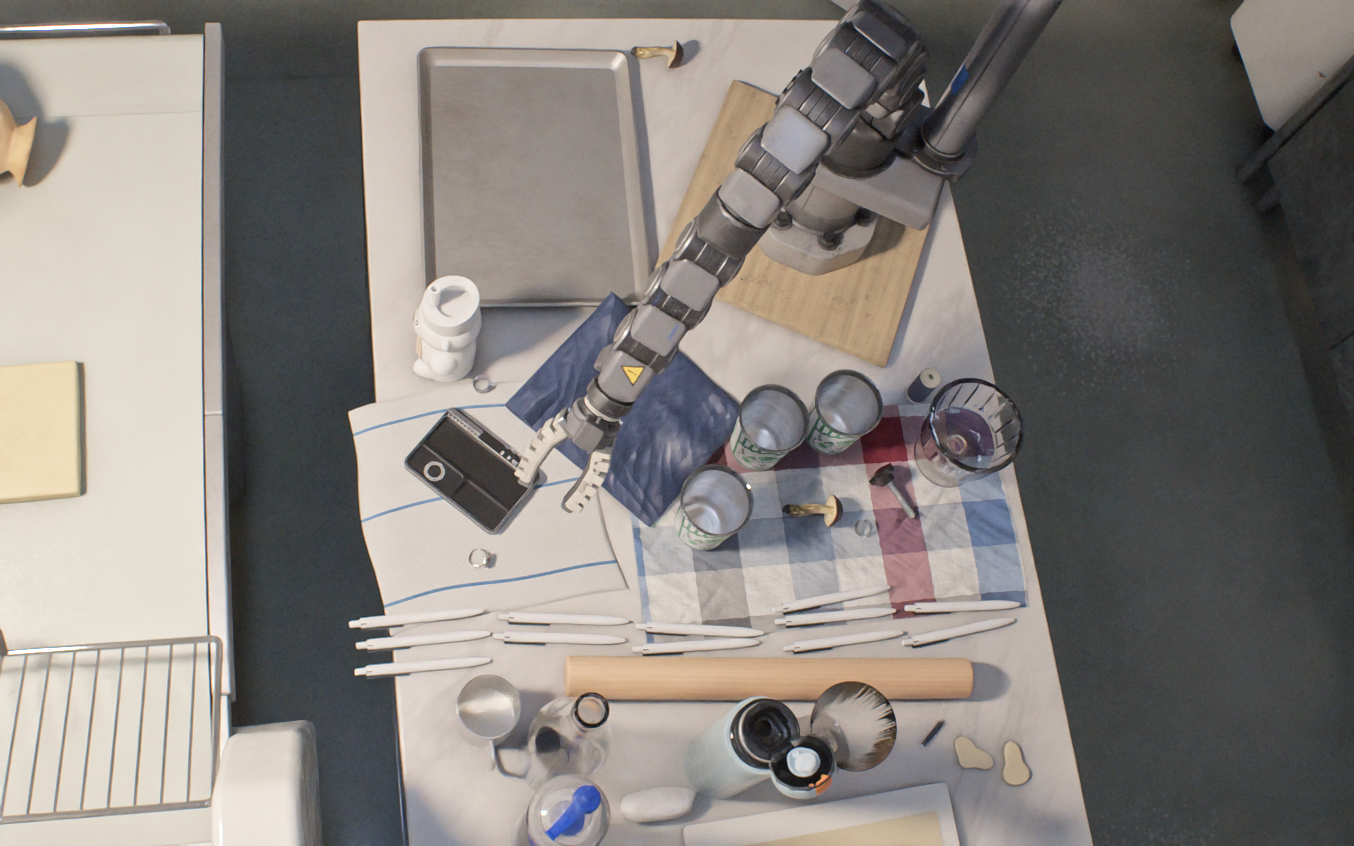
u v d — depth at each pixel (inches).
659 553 61.59
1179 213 116.42
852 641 61.42
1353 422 105.12
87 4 104.28
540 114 68.69
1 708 52.86
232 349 86.97
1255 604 104.13
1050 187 114.73
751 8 115.69
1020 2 52.61
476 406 62.48
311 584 91.52
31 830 51.45
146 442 57.88
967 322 68.95
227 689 55.02
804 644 60.91
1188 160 118.78
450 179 66.43
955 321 68.84
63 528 55.90
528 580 60.03
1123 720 98.67
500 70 69.21
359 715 89.02
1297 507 108.02
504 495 61.11
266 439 94.52
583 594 60.25
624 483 62.29
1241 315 113.78
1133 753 97.89
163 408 58.56
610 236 66.90
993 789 60.48
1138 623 101.70
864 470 64.90
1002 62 55.62
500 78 69.04
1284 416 110.94
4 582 54.64
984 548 64.60
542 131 68.35
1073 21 122.12
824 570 62.73
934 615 62.96
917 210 61.52
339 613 91.18
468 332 58.71
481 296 64.50
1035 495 103.96
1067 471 105.22
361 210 102.17
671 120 70.04
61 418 56.75
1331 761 100.53
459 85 68.45
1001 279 110.43
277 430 94.90
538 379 62.72
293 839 44.19
